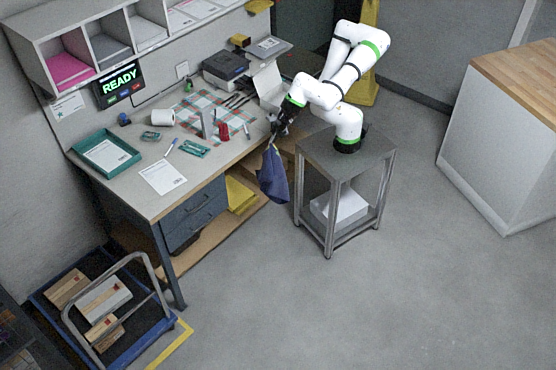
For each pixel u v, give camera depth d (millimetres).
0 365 2014
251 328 2679
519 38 3201
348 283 2873
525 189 2782
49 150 2328
